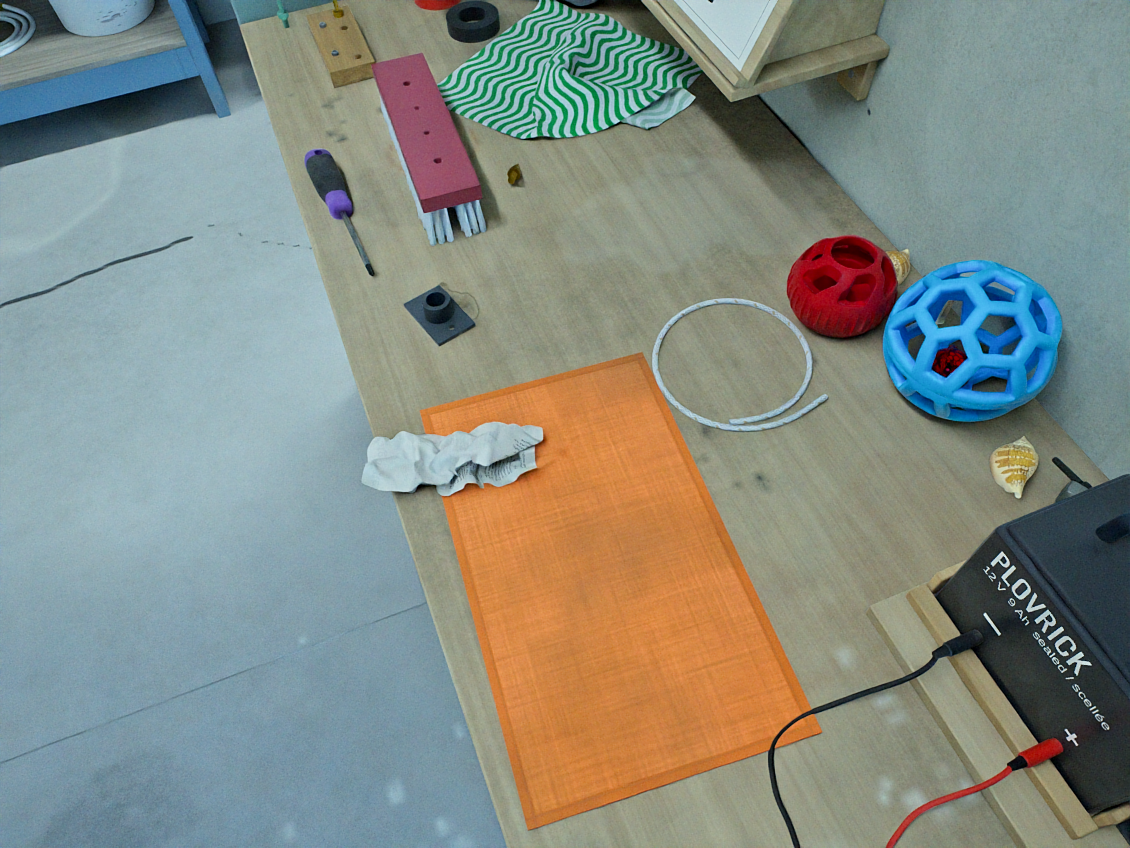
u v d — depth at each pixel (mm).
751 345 786
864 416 735
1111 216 616
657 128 979
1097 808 520
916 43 743
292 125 1014
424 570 670
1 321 2039
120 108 2524
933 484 693
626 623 633
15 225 2240
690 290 830
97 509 1721
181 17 2217
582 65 1039
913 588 627
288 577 1614
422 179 848
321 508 1698
